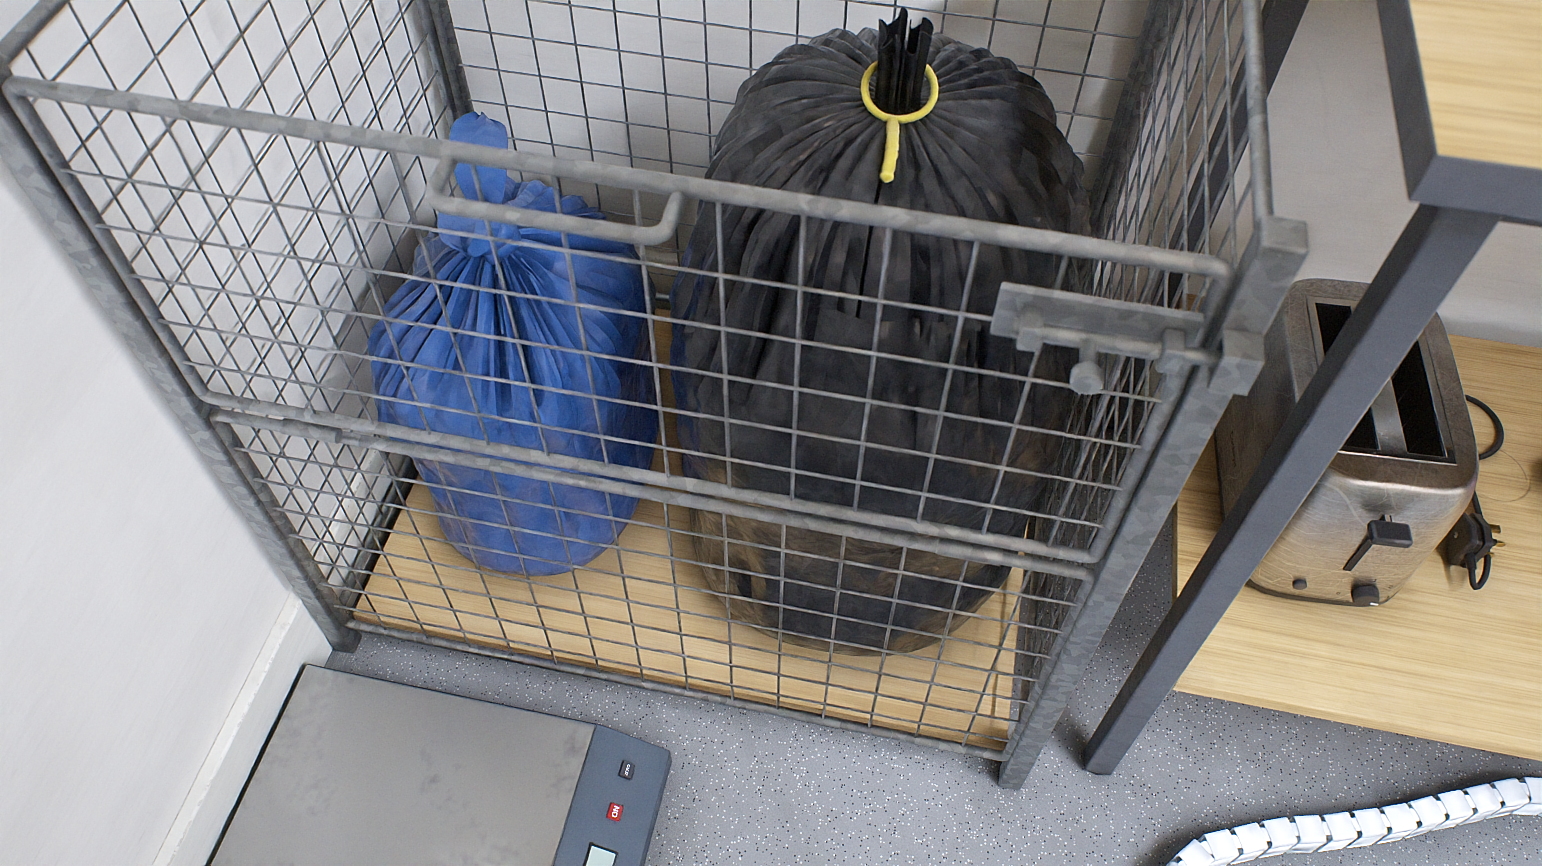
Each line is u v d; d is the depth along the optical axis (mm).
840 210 656
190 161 987
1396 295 660
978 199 863
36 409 862
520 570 1330
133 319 886
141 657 1038
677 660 1306
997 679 1296
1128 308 660
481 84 1419
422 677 1348
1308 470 797
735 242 908
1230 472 1171
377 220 746
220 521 1123
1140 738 1313
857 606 1198
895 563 1132
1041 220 887
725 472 1021
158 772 1094
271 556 1228
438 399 1096
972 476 967
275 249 1136
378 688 1260
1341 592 1106
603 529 1327
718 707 1330
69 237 819
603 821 1198
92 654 972
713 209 951
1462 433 1020
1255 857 1226
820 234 864
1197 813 1264
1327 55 1162
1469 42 594
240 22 1021
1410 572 1077
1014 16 1199
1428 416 1044
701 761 1293
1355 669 1094
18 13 784
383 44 1209
